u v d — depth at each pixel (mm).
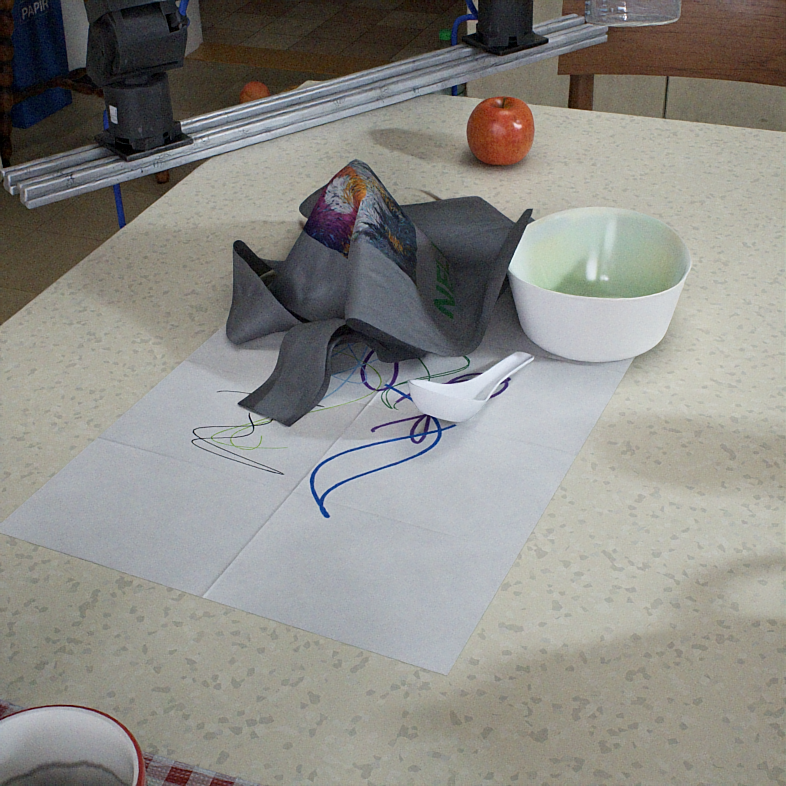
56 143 3297
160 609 712
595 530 758
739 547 742
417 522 769
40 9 3315
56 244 2809
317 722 640
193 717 645
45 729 525
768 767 608
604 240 978
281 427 856
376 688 658
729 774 606
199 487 804
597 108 2820
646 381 891
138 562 745
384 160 1227
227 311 991
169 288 1024
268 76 3675
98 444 846
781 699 644
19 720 519
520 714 640
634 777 606
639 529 758
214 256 1069
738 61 1540
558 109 1325
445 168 1207
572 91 1604
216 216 1134
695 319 960
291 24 4075
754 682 654
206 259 1065
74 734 527
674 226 1091
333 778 610
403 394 886
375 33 3975
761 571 724
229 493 798
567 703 646
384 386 895
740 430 839
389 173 1201
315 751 624
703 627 688
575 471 807
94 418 872
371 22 4069
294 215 1131
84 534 768
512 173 1193
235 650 683
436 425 853
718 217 1103
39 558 751
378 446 835
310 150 1253
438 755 620
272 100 1313
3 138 3043
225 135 1244
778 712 637
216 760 621
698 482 794
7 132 3035
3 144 3046
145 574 736
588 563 734
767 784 600
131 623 703
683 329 948
